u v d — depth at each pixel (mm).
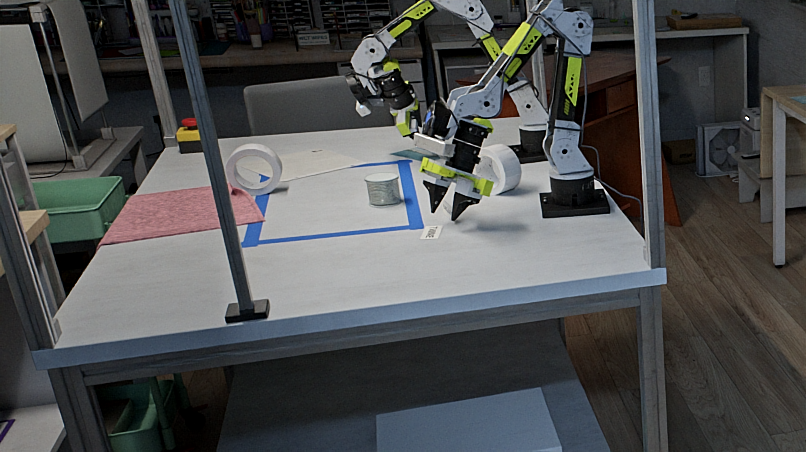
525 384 2791
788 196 4761
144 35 2602
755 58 5721
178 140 2609
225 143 2724
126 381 3317
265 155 2275
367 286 1804
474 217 2157
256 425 2594
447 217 2157
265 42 4935
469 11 2423
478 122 2057
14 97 2778
